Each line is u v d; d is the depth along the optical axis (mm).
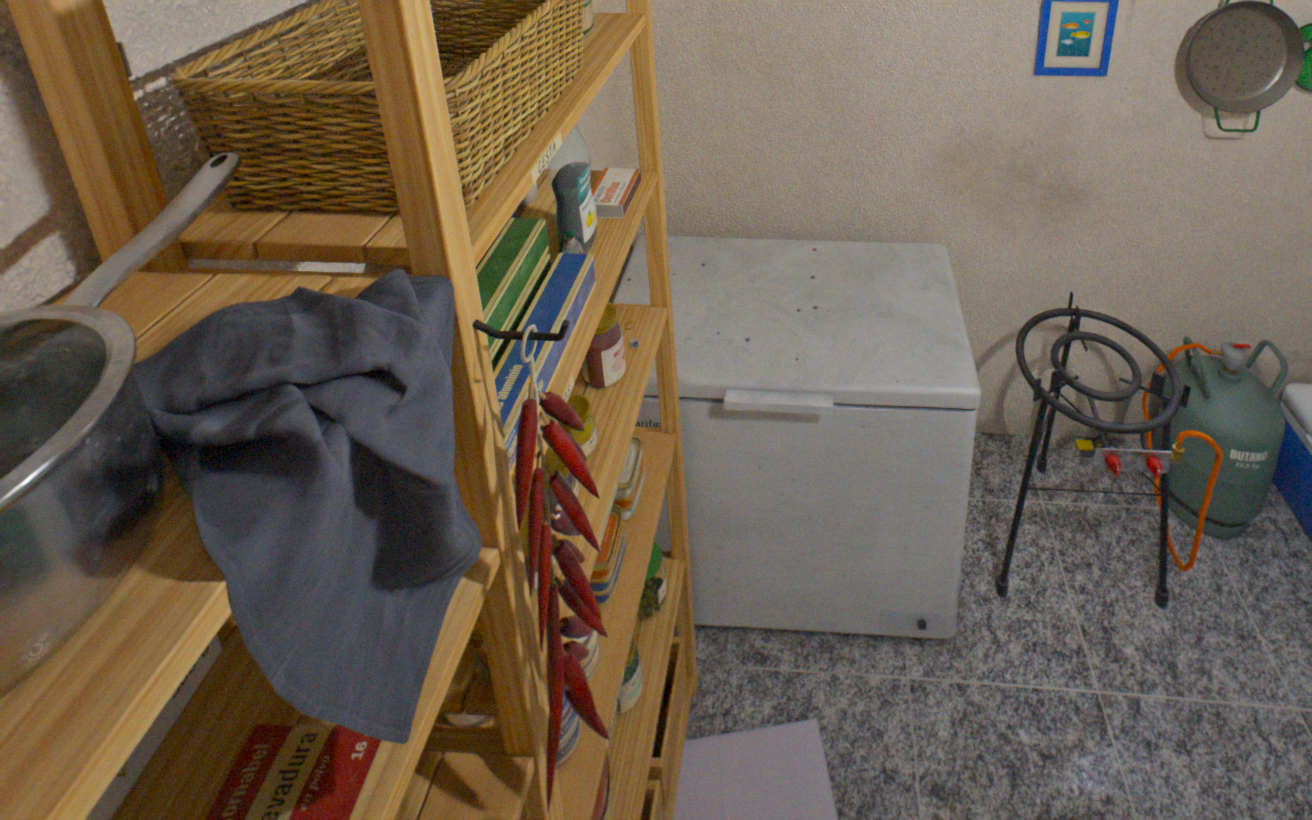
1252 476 1988
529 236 942
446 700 803
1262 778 1619
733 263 1970
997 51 1995
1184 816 1560
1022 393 2365
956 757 1642
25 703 318
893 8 1971
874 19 1984
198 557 374
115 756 310
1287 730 1697
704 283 1893
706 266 1958
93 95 543
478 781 741
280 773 517
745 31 2013
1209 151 2058
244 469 418
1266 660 1823
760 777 1597
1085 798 1583
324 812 499
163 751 535
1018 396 2370
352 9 853
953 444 1616
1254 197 2097
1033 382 1793
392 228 635
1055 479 2264
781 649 1833
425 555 508
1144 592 1961
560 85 883
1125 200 2121
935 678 1777
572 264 967
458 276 582
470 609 617
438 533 498
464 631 605
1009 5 1952
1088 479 2265
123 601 356
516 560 700
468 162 643
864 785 1598
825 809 1552
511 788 736
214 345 494
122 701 319
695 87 2075
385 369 472
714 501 1709
